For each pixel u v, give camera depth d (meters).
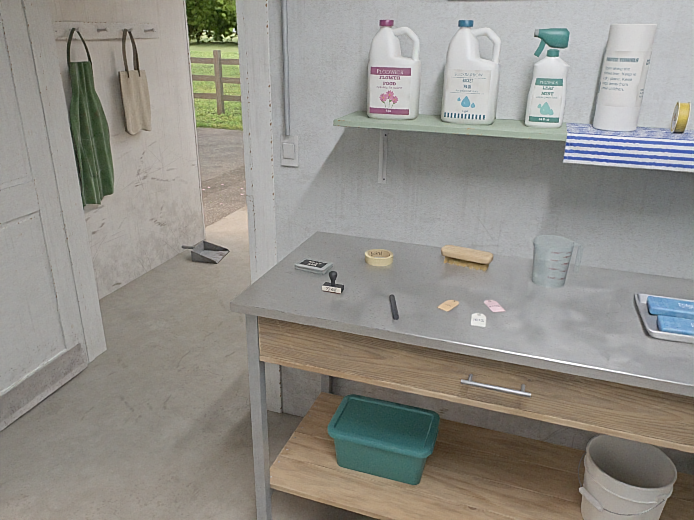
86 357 2.889
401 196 2.047
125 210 3.766
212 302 3.628
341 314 1.555
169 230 4.249
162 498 2.117
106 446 2.376
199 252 4.390
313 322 1.547
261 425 1.788
